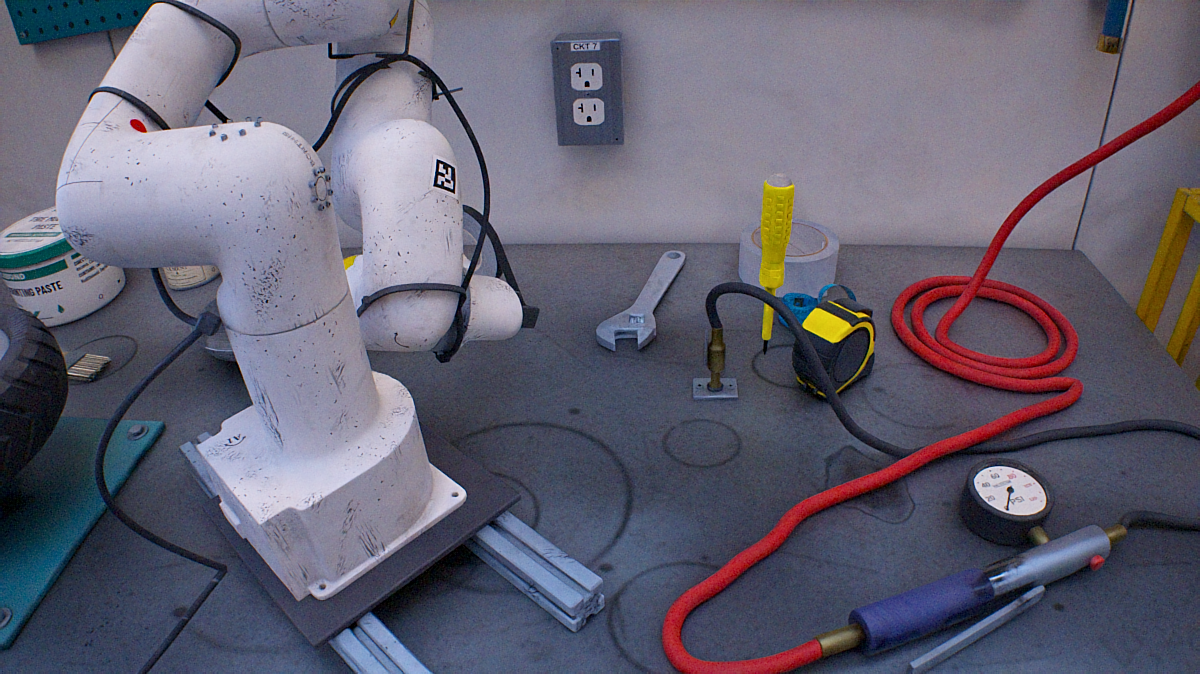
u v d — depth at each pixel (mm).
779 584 511
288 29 488
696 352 742
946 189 874
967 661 448
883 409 659
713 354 659
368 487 464
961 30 766
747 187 893
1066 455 597
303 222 388
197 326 405
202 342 749
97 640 471
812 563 524
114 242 377
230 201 364
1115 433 615
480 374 724
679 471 607
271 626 488
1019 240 904
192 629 483
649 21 789
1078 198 865
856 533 544
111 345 794
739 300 818
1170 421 609
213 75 490
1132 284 925
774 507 570
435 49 818
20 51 824
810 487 586
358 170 527
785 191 622
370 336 545
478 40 811
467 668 463
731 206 909
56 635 472
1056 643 452
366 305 520
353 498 457
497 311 630
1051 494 523
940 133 836
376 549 488
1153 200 855
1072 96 794
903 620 447
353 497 457
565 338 770
